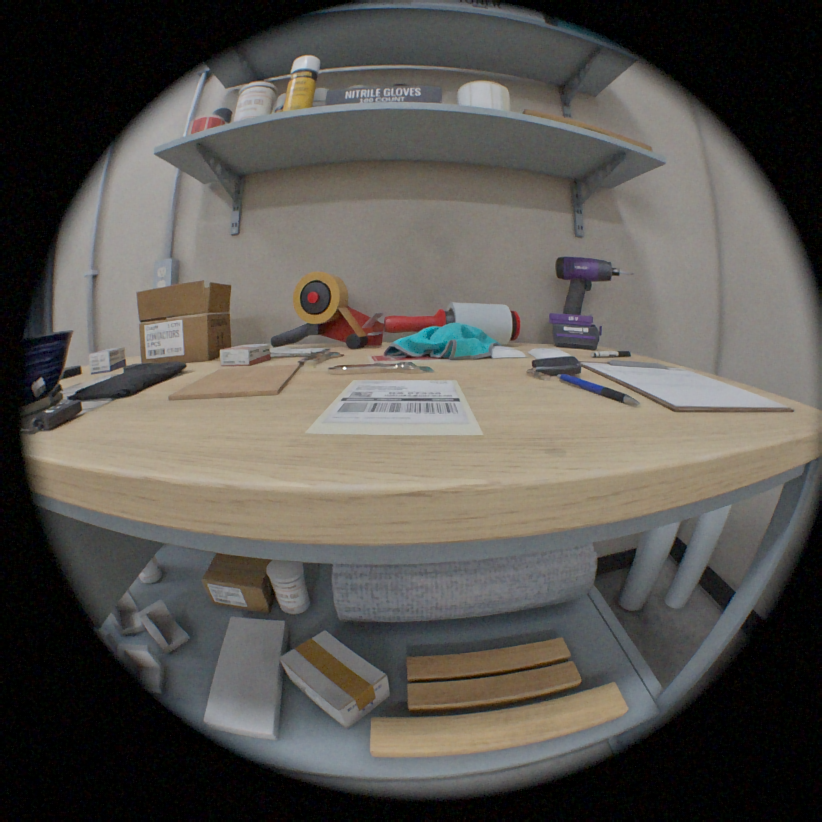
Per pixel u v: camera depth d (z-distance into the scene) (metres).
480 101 0.555
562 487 0.168
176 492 0.152
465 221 0.872
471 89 0.553
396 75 0.733
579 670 0.579
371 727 0.440
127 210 0.740
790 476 0.255
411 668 0.599
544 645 0.642
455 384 0.382
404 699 0.543
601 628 0.698
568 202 0.874
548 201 0.871
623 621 0.932
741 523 0.852
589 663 0.593
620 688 0.496
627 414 0.271
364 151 0.729
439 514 0.165
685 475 0.177
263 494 0.156
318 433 0.226
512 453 0.197
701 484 0.181
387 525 0.165
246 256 0.841
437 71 0.737
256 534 0.161
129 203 0.734
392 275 0.893
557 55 0.584
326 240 0.854
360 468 0.178
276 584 0.742
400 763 0.378
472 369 0.483
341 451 0.199
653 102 0.776
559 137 0.596
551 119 0.587
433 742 0.409
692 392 0.343
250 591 0.737
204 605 0.728
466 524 0.168
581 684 0.537
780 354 0.713
